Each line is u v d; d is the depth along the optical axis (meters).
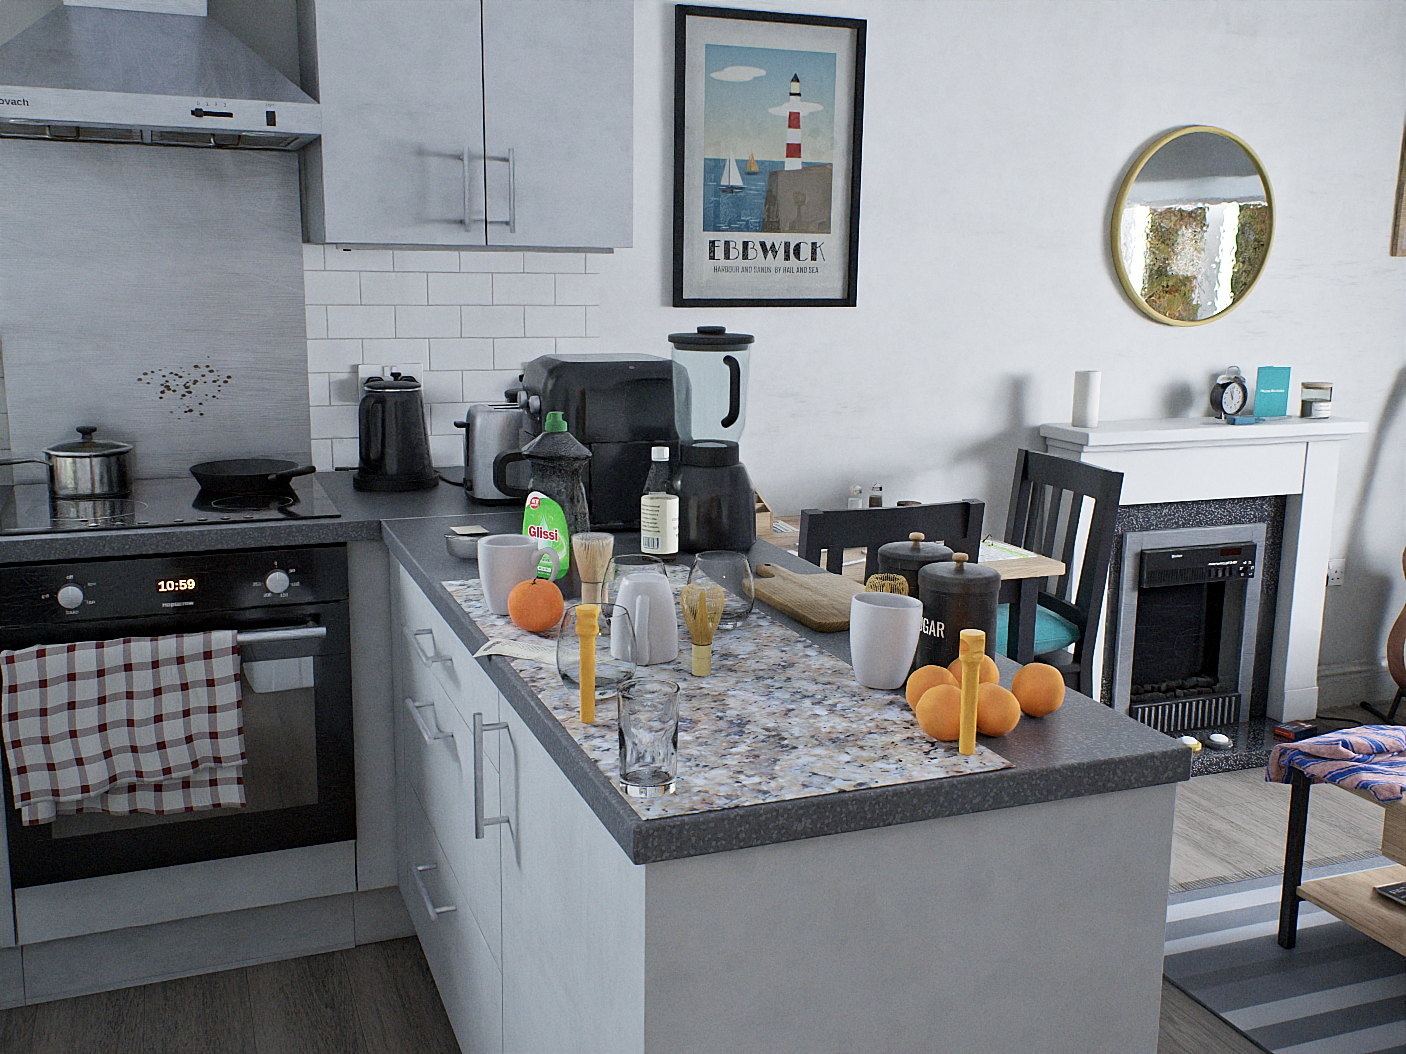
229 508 2.652
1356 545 4.357
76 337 2.901
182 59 2.553
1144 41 3.737
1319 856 3.344
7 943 2.529
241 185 2.963
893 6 3.452
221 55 2.593
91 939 2.645
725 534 2.316
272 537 2.527
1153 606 4.051
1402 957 2.862
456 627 1.951
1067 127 3.699
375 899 2.837
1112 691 3.961
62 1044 2.497
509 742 1.766
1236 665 4.112
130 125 2.455
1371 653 4.466
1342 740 2.716
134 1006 2.619
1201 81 3.827
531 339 3.258
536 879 1.669
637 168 3.287
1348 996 2.706
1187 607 4.098
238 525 2.523
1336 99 4.007
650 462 2.484
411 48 2.736
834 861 1.336
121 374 2.945
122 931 2.664
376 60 2.717
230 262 2.982
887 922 1.373
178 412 2.999
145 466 2.995
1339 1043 2.546
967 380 3.730
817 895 1.336
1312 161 4.017
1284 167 3.985
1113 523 3.263
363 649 2.667
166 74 2.507
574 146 2.889
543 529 2.009
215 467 2.963
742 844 1.270
